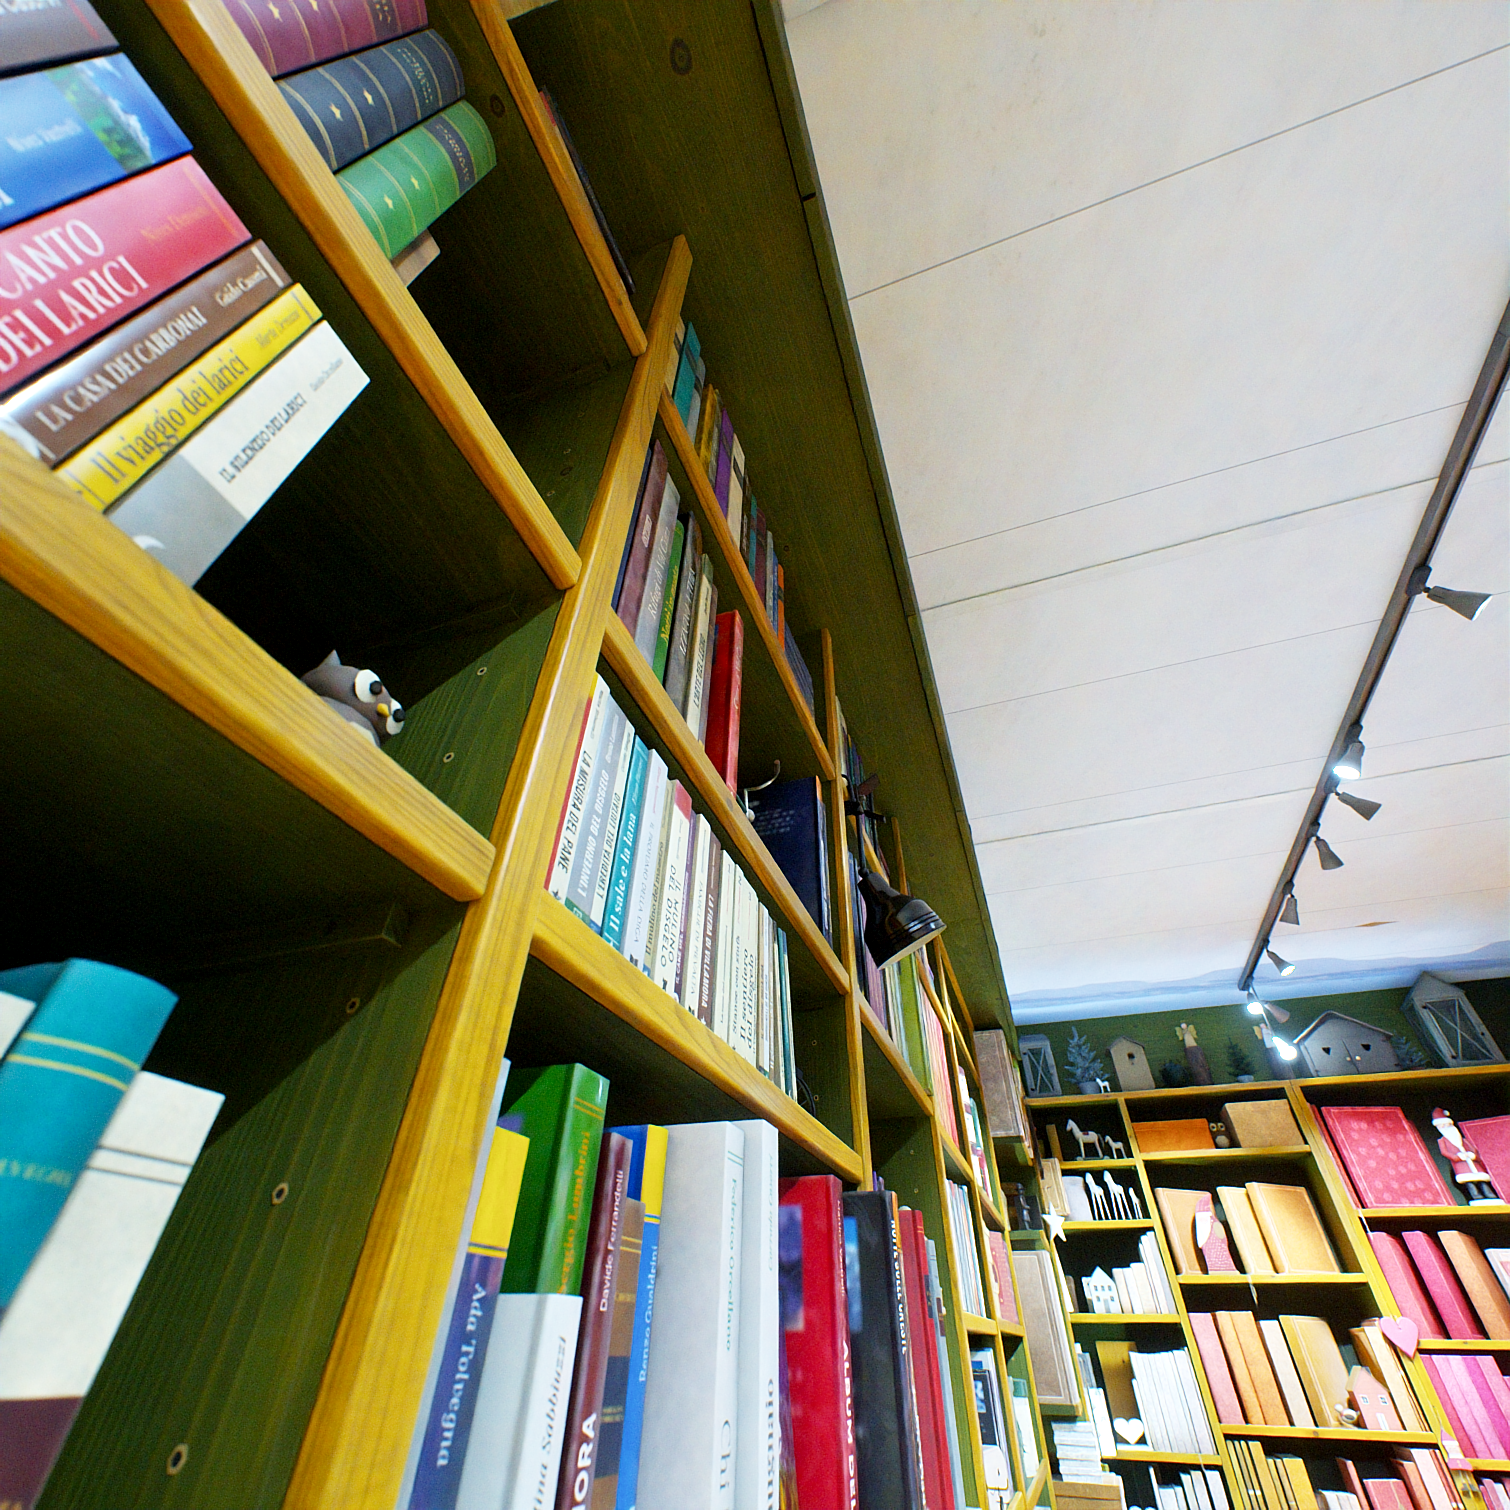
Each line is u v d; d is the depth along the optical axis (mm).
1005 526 1685
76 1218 165
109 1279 168
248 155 273
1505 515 1644
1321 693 2094
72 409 197
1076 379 1428
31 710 207
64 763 226
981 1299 1606
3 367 186
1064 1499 2128
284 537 403
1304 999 3852
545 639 403
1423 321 1339
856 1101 830
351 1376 196
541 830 332
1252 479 1586
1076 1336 3334
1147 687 2085
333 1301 211
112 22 246
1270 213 1216
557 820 347
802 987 897
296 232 292
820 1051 880
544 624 414
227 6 278
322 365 288
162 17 245
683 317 966
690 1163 422
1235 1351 2940
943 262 1278
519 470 390
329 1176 238
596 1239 339
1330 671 2026
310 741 228
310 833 255
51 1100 160
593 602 434
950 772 1699
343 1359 200
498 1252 284
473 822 325
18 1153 153
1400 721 2181
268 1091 269
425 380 336
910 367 1415
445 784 350
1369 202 1203
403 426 353
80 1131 165
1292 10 1032
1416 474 1571
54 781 233
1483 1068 3206
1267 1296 3203
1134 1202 3373
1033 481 1597
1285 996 3858
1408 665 2004
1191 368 1409
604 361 648
